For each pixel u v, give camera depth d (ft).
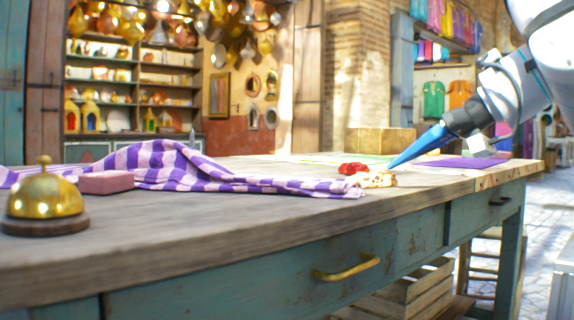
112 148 11.857
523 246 5.734
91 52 16.938
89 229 1.285
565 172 31.315
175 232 1.310
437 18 19.942
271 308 1.767
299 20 15.959
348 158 4.714
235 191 2.154
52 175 1.250
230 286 1.599
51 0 9.505
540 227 12.477
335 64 16.323
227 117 19.172
